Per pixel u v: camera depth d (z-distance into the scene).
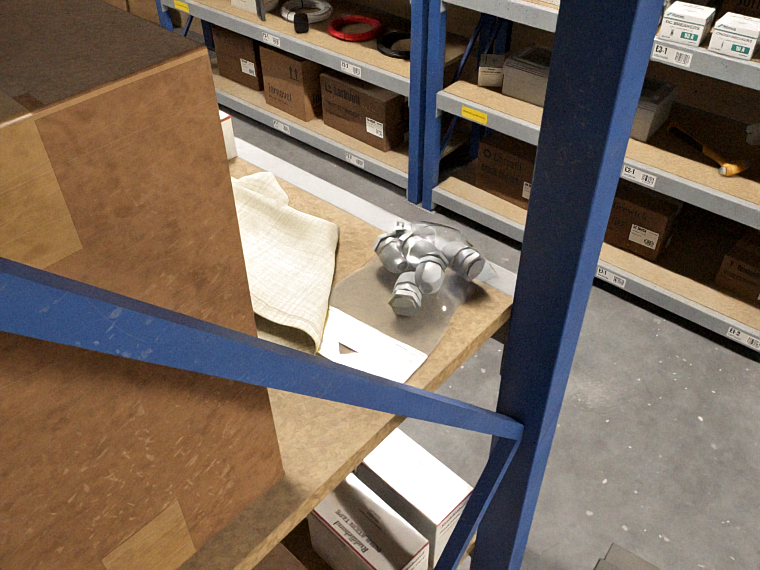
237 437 0.413
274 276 0.601
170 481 0.383
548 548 1.864
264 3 3.223
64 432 0.311
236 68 3.621
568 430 2.148
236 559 0.431
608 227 2.607
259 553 0.443
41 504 0.320
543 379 0.620
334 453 0.488
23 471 0.304
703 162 2.252
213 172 0.308
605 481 2.014
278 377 0.311
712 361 2.352
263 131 3.537
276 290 0.589
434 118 2.709
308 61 3.188
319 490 0.470
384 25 3.126
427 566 0.797
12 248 0.253
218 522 0.442
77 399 0.308
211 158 0.303
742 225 2.748
